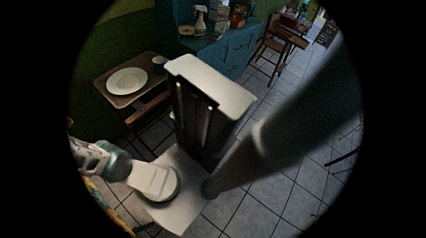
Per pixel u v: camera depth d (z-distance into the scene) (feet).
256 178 0.465
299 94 0.225
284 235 3.209
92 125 3.084
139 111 2.006
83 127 2.863
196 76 0.967
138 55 2.737
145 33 2.943
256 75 7.472
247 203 3.689
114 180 1.195
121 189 3.350
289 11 9.336
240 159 0.471
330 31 11.112
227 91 0.925
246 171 0.462
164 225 1.421
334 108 0.173
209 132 1.120
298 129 0.239
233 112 0.822
